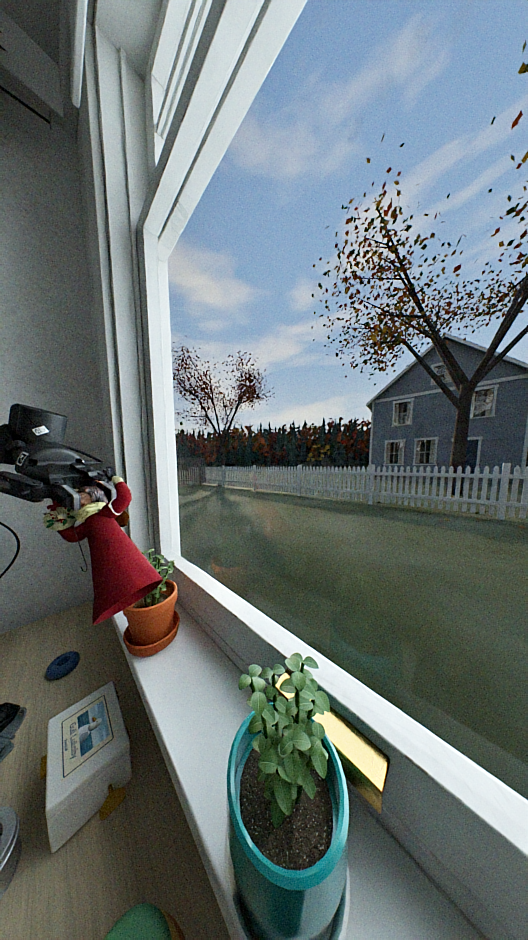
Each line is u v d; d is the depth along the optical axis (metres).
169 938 0.157
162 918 0.164
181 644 0.334
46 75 0.540
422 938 0.126
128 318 0.464
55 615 0.621
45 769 0.264
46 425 0.332
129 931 0.158
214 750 0.209
